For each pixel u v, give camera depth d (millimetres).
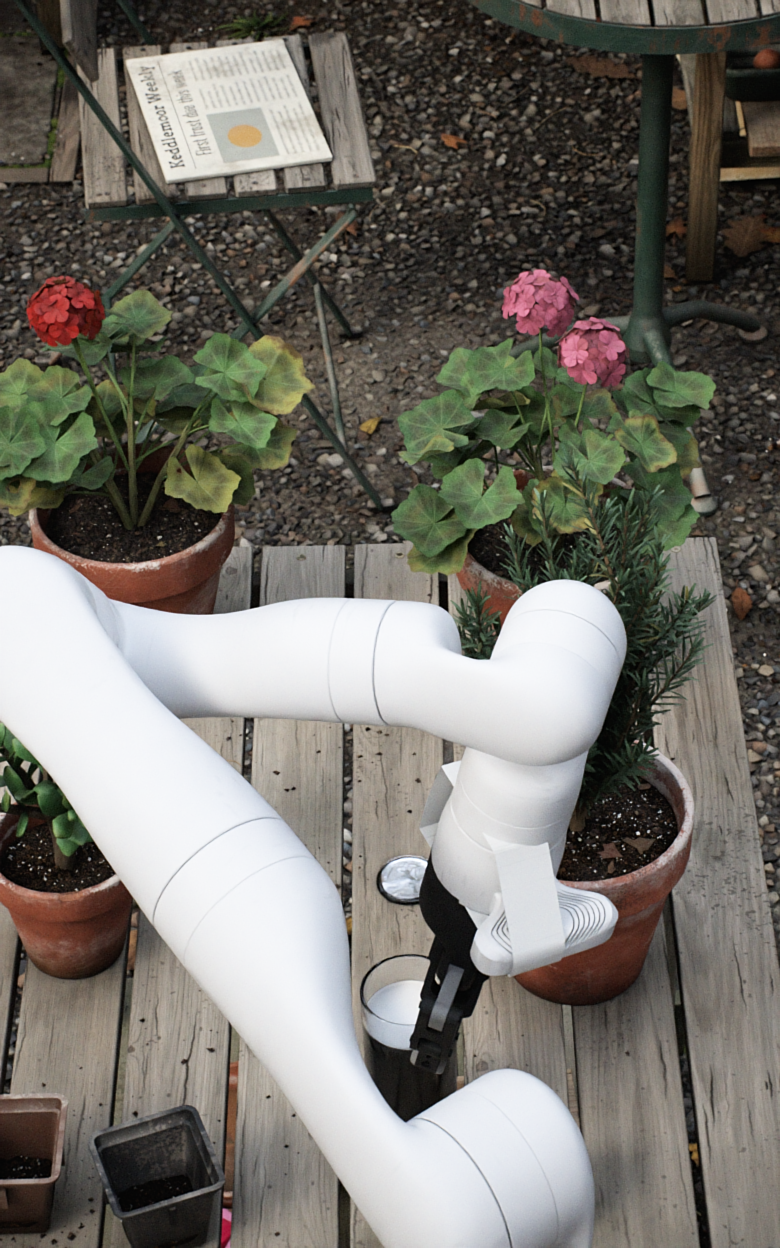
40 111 4583
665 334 3876
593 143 4499
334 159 3561
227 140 3586
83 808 1661
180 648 1737
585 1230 1558
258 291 4209
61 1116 1905
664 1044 2029
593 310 4143
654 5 3353
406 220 4343
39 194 4403
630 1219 1917
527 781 1675
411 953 2099
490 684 1608
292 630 1670
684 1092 3060
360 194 3539
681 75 4645
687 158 4458
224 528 2247
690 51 3334
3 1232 1912
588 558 1893
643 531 1897
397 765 2248
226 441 3937
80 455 2123
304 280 4223
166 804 1632
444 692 1629
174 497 2187
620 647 1647
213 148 3572
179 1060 2027
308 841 2187
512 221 4337
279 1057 1579
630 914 1971
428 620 1653
